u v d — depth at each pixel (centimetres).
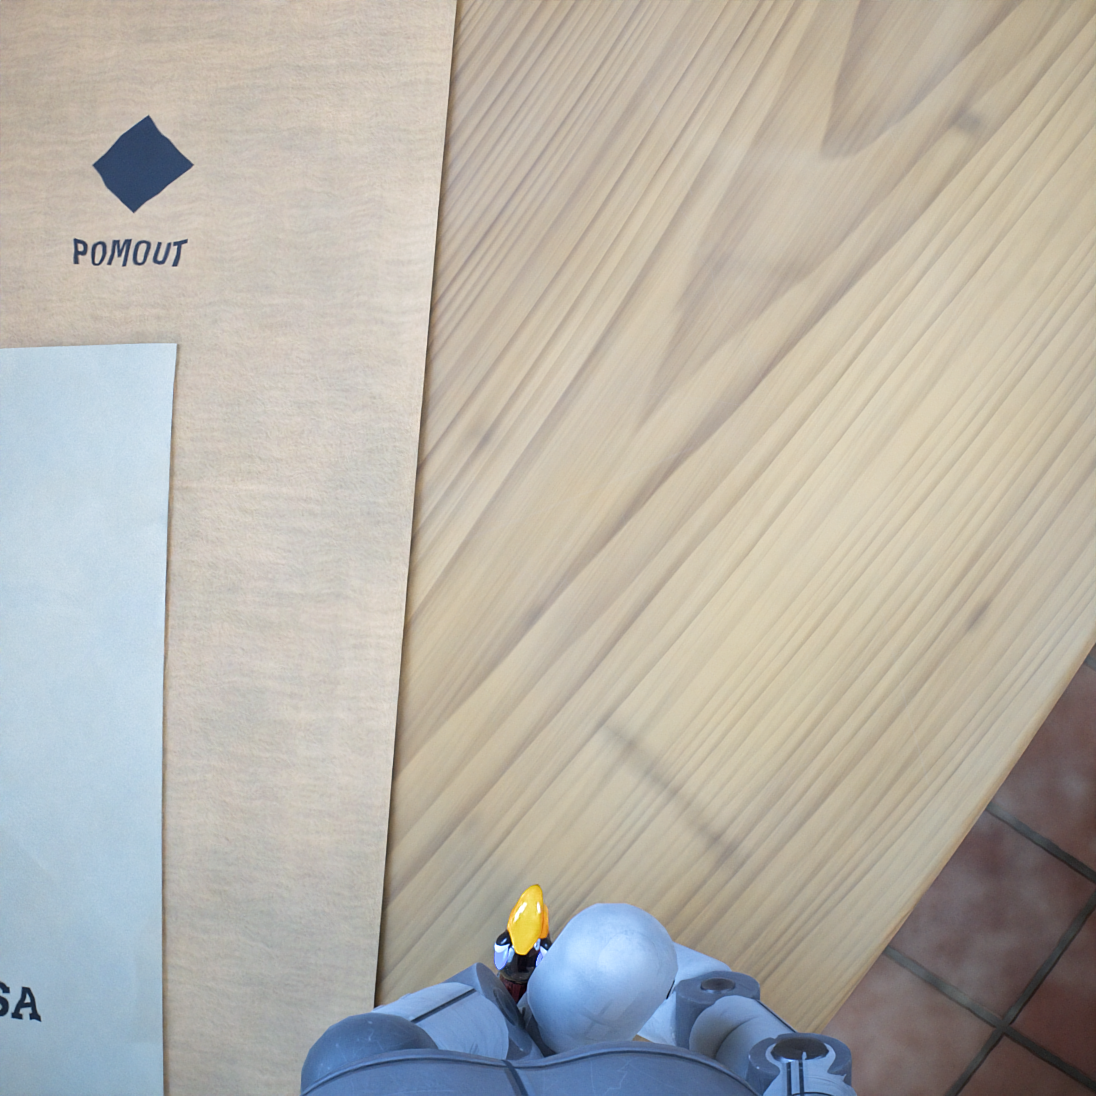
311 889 29.8
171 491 32.2
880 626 28.8
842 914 27.8
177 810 30.8
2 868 31.2
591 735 29.5
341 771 30.1
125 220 33.8
